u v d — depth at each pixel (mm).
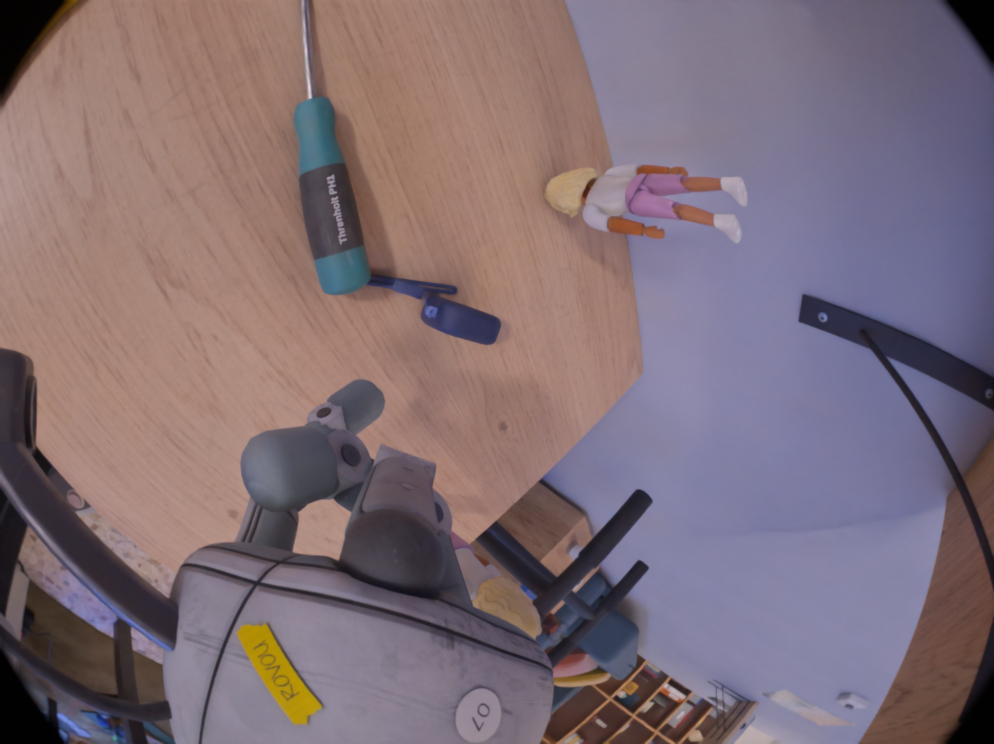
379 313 203
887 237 136
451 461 276
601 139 261
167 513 144
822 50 96
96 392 104
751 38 125
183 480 149
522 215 242
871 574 252
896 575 214
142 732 259
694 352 345
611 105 240
